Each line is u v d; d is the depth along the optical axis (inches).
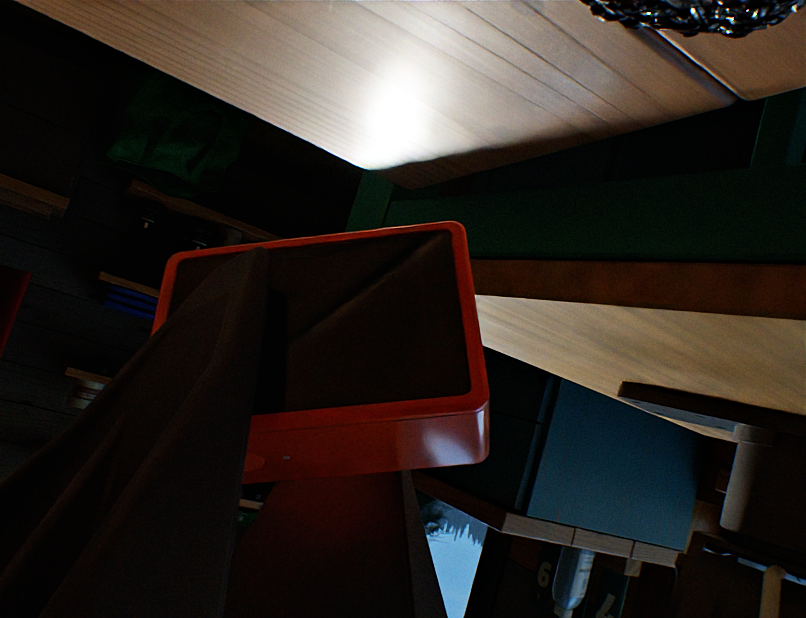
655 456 48.97
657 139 47.76
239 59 8.54
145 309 93.37
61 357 96.82
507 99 7.52
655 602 51.97
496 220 11.13
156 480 3.01
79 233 97.32
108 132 85.18
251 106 10.03
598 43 6.01
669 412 16.63
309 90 8.85
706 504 52.52
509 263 10.51
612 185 9.50
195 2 7.43
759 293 7.40
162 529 2.93
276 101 9.55
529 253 10.36
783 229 7.48
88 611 2.49
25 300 94.35
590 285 9.19
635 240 8.93
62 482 4.14
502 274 10.56
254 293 4.29
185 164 86.22
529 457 43.75
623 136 46.45
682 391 15.12
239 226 97.56
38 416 95.72
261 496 105.07
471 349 4.30
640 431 48.10
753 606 12.85
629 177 46.55
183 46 8.65
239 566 5.48
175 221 103.77
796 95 25.09
